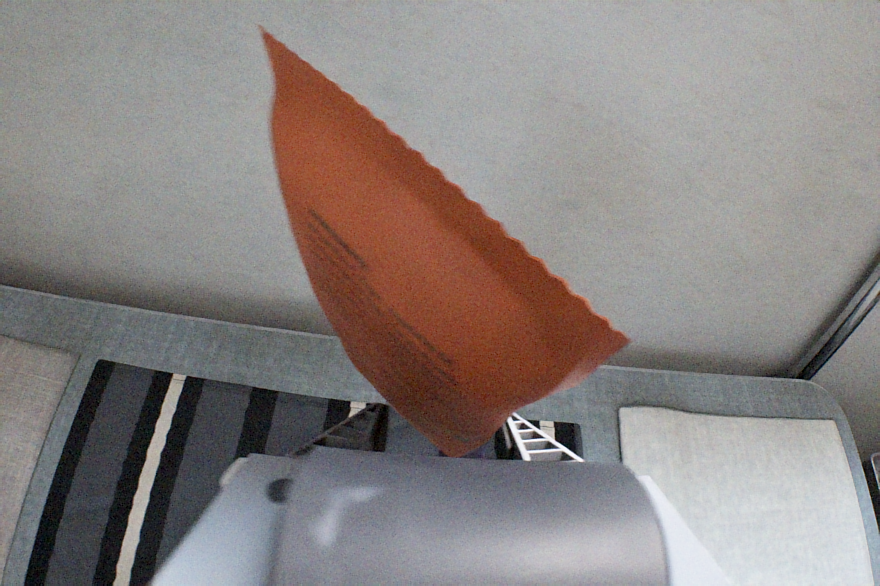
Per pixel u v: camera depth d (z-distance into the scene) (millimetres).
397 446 407
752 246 440
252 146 393
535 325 80
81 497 329
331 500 52
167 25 316
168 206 438
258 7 311
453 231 82
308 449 140
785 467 419
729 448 431
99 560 301
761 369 577
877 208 390
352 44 333
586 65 335
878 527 415
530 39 325
